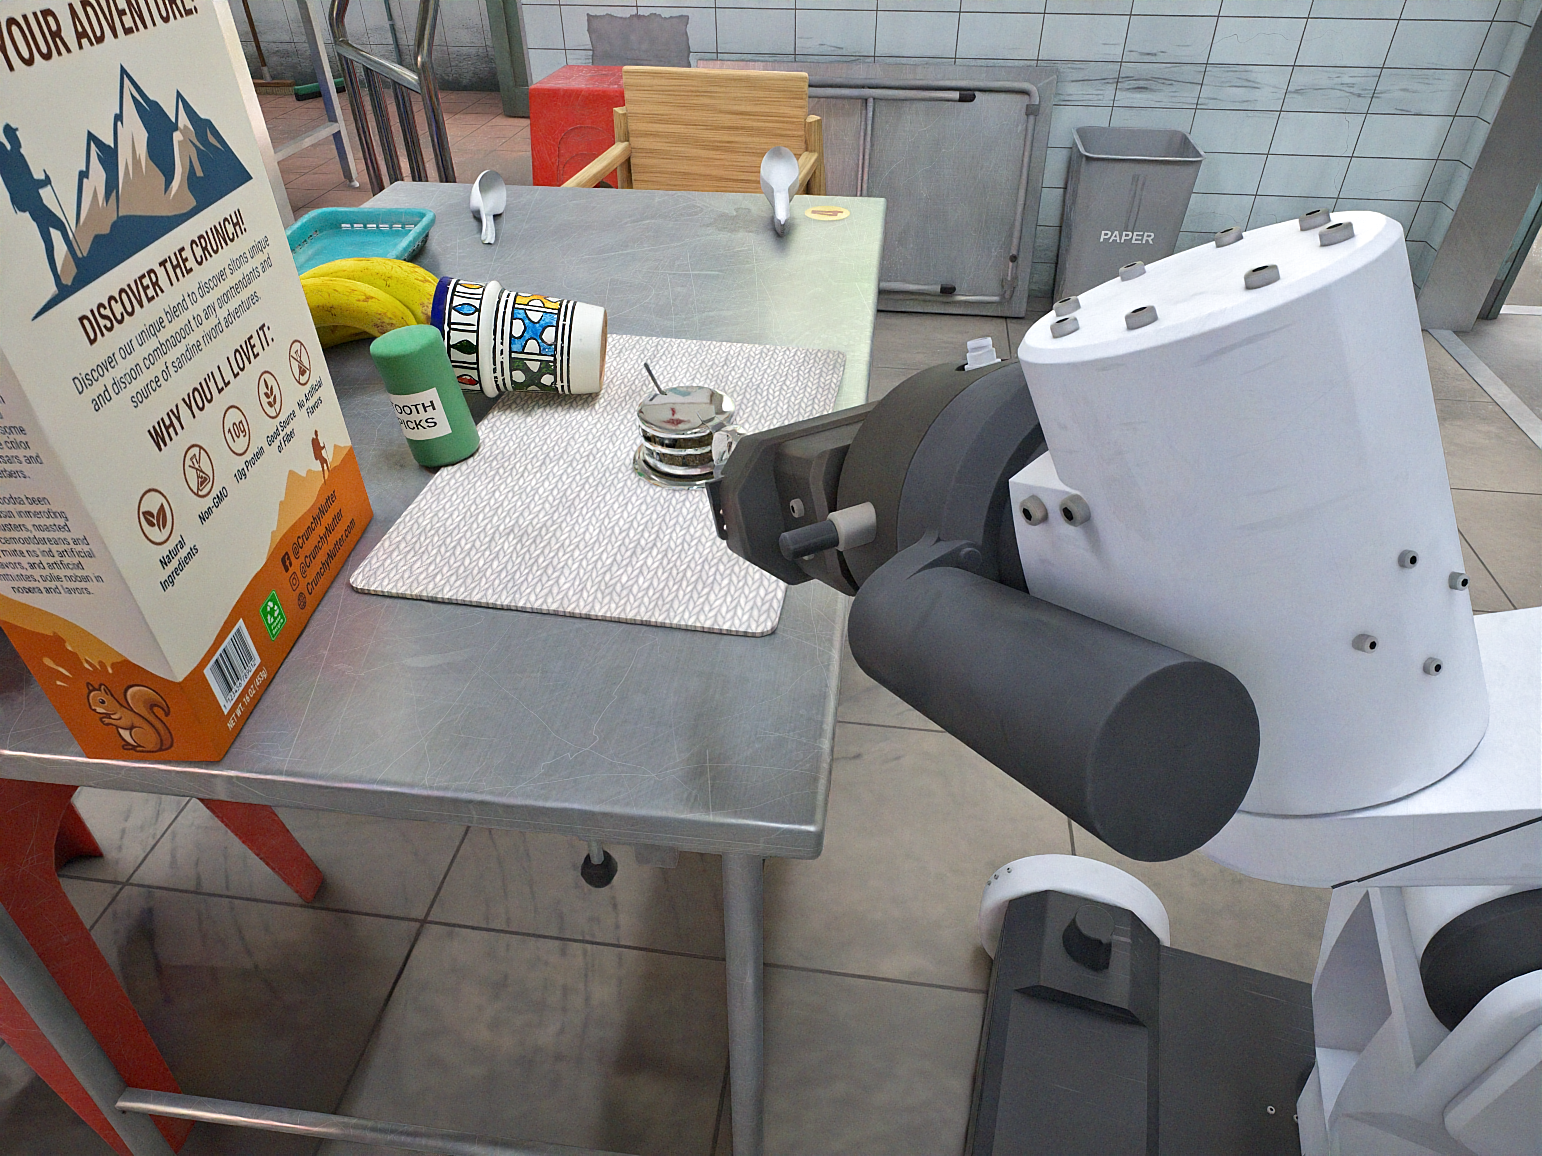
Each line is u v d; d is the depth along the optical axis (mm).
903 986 1117
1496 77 2251
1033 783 168
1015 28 2335
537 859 1255
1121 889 995
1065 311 190
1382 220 158
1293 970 1131
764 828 422
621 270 942
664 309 865
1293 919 1183
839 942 1161
